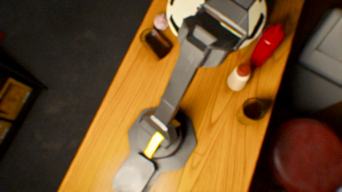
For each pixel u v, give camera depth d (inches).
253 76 30.87
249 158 27.93
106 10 85.89
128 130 29.40
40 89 77.18
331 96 52.70
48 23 85.79
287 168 38.68
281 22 32.93
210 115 29.71
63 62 80.72
